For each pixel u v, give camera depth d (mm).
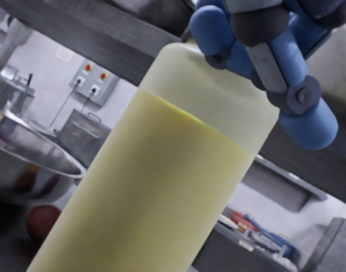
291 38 125
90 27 557
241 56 155
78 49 936
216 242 3225
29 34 4081
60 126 3800
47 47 4015
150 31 520
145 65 617
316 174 669
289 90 130
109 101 3717
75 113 3157
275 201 3169
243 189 3251
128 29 529
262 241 2555
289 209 3130
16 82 3511
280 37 123
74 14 556
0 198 656
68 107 3818
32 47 4064
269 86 134
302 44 134
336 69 401
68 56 3928
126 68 774
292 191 3150
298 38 133
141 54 550
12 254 555
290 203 3137
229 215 3203
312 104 134
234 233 2565
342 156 431
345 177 546
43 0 575
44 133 3185
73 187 1177
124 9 542
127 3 538
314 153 514
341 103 400
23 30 1041
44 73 3964
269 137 593
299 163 663
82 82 3684
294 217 3109
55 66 3946
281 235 3108
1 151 614
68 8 561
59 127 3801
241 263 3144
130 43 524
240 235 2663
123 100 3682
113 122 3665
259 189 3219
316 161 558
